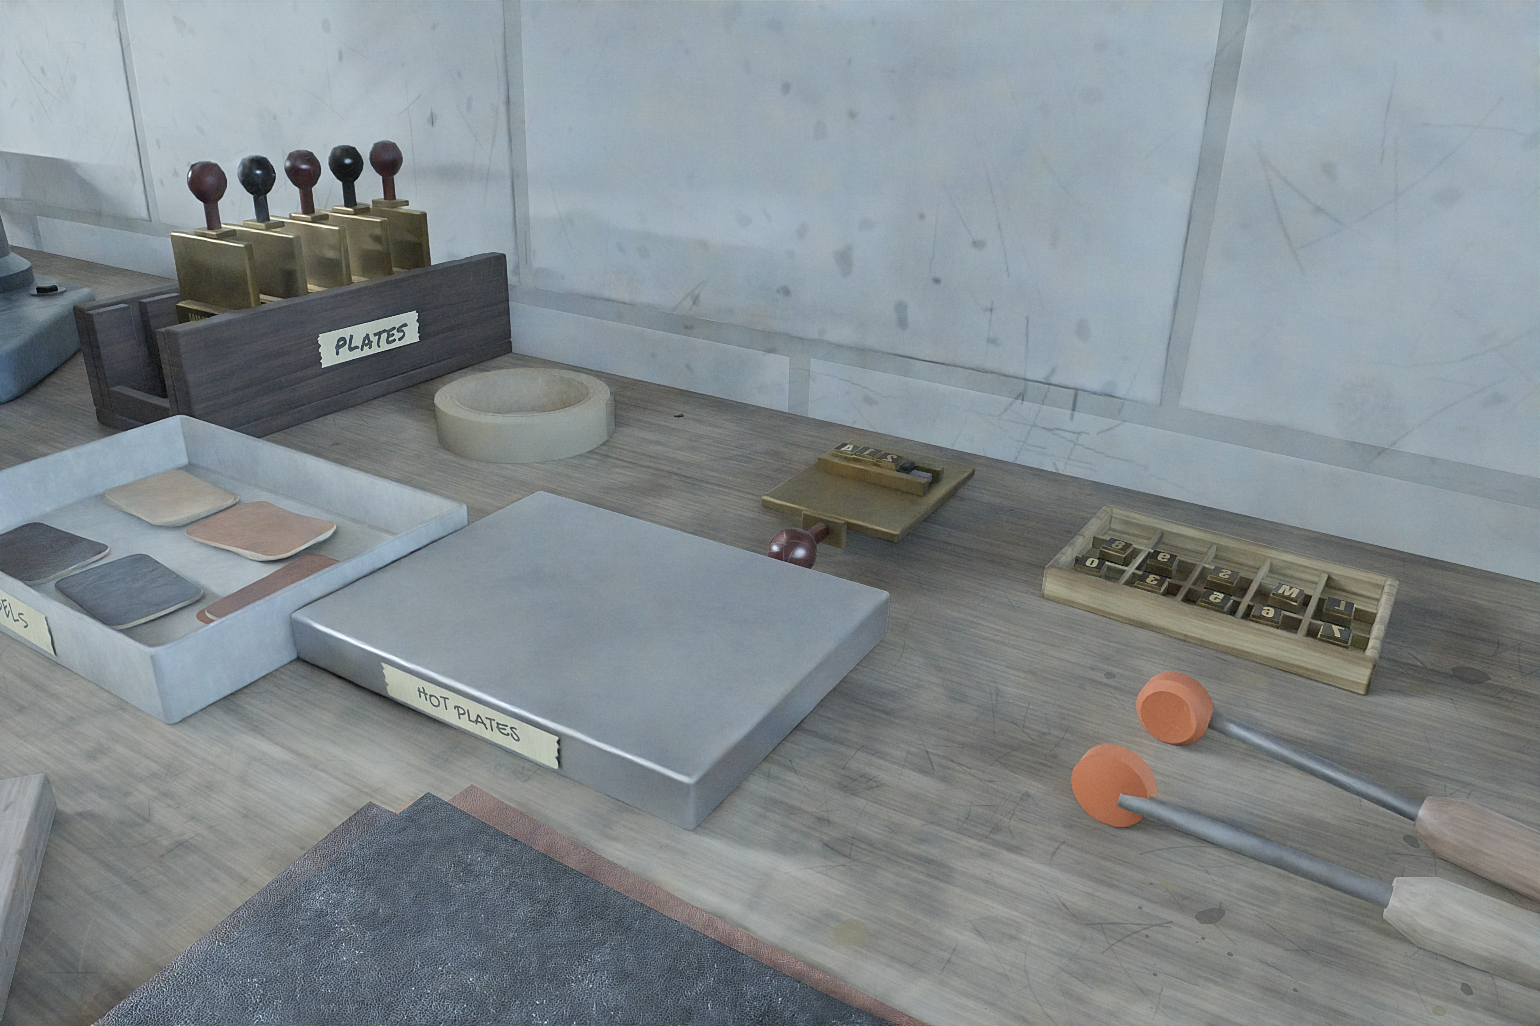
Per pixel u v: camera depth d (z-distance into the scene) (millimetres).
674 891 314
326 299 640
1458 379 508
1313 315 531
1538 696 419
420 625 397
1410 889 296
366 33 774
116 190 994
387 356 691
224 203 921
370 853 308
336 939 280
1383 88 483
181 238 629
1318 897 318
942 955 295
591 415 615
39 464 510
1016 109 568
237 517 509
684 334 727
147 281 967
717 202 677
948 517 556
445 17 734
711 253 692
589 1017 261
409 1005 262
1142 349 579
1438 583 506
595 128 704
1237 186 528
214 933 281
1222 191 532
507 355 786
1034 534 541
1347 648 426
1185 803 356
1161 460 595
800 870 323
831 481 542
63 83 981
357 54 786
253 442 543
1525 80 454
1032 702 408
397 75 773
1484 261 486
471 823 322
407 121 784
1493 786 367
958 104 582
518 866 307
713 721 349
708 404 702
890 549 521
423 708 377
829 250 651
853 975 288
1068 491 592
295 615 400
